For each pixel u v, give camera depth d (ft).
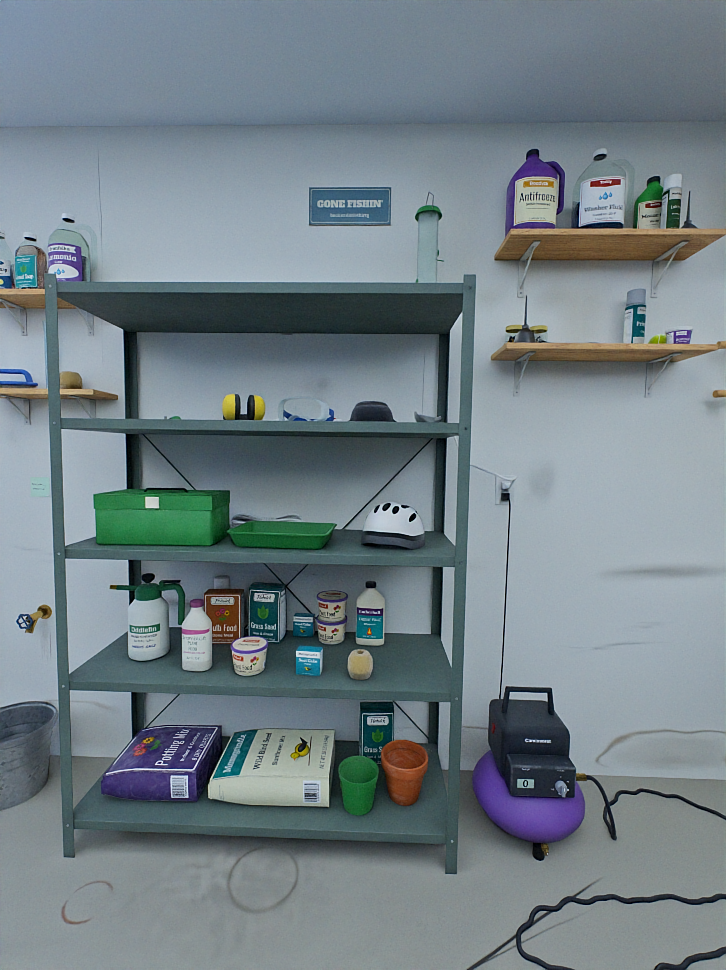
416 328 5.265
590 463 5.626
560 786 4.539
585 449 5.616
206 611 5.352
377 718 5.435
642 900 4.219
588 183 4.900
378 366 5.627
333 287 4.130
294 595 5.827
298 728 5.994
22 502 5.898
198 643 4.670
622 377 5.541
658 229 4.783
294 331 5.476
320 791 4.753
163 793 4.805
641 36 4.248
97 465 5.831
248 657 4.586
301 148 5.473
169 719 6.044
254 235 5.564
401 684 4.507
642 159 5.357
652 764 5.872
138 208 5.586
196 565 5.882
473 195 5.447
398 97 5.021
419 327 5.221
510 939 3.887
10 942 3.808
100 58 4.575
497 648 5.830
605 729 5.860
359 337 5.609
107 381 5.750
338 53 4.477
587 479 5.641
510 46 4.373
